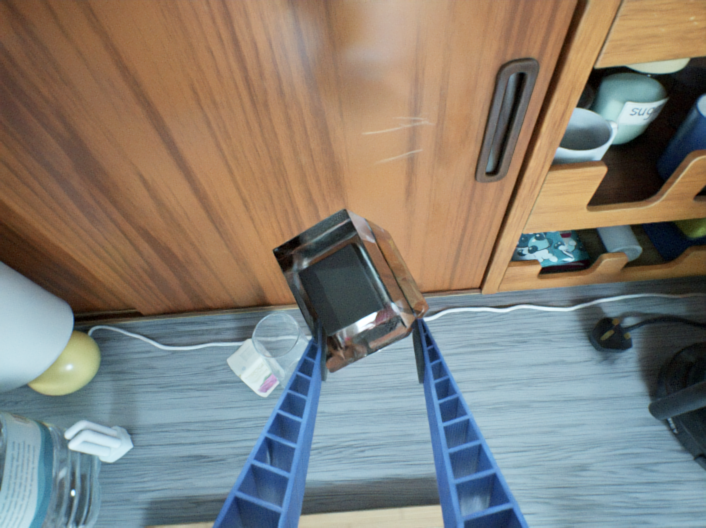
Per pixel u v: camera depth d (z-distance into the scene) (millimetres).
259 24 280
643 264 615
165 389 580
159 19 274
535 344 564
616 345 530
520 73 325
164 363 604
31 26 275
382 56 303
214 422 545
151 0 264
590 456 477
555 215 461
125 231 464
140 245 488
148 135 354
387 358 573
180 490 500
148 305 616
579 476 467
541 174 403
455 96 334
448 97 334
